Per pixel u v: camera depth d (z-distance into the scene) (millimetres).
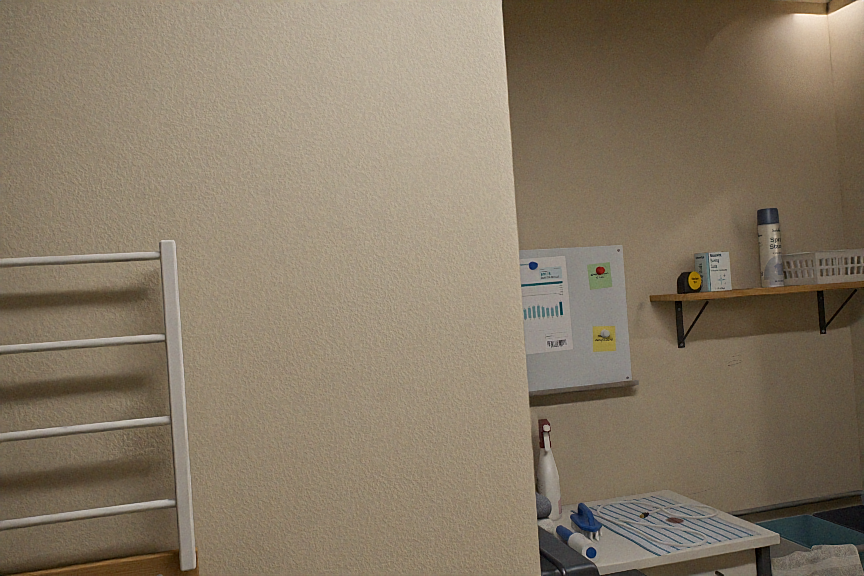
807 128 2510
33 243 995
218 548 1048
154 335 999
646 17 2356
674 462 2340
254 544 1061
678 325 2352
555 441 2234
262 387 1070
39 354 994
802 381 2477
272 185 1081
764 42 2473
